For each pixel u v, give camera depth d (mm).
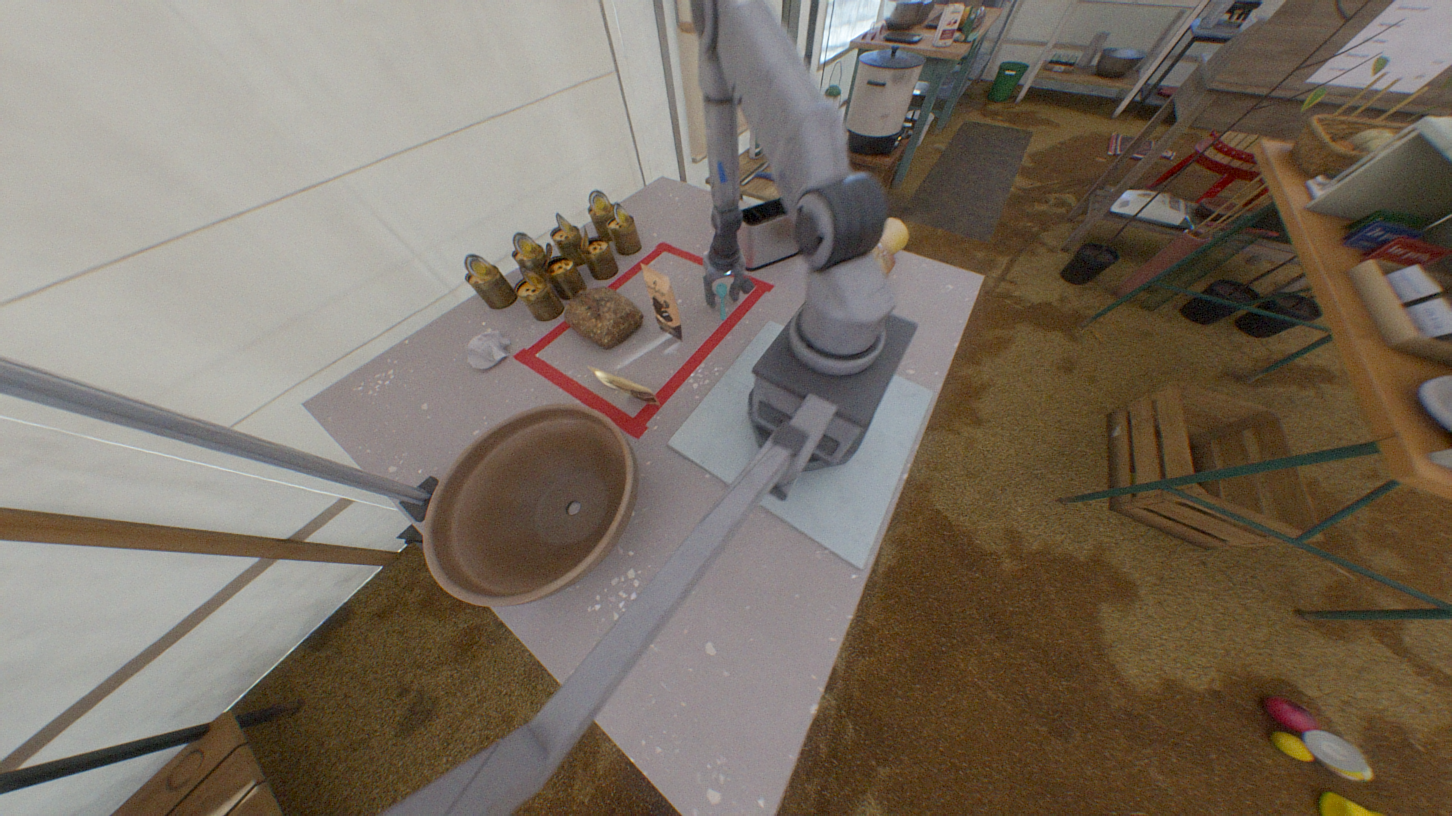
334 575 1052
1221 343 1633
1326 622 1022
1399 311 657
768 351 425
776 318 775
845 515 519
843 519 516
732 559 498
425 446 614
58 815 780
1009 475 1296
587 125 1066
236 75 551
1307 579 1085
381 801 863
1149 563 1120
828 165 312
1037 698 943
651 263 901
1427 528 1159
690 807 364
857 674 980
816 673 424
